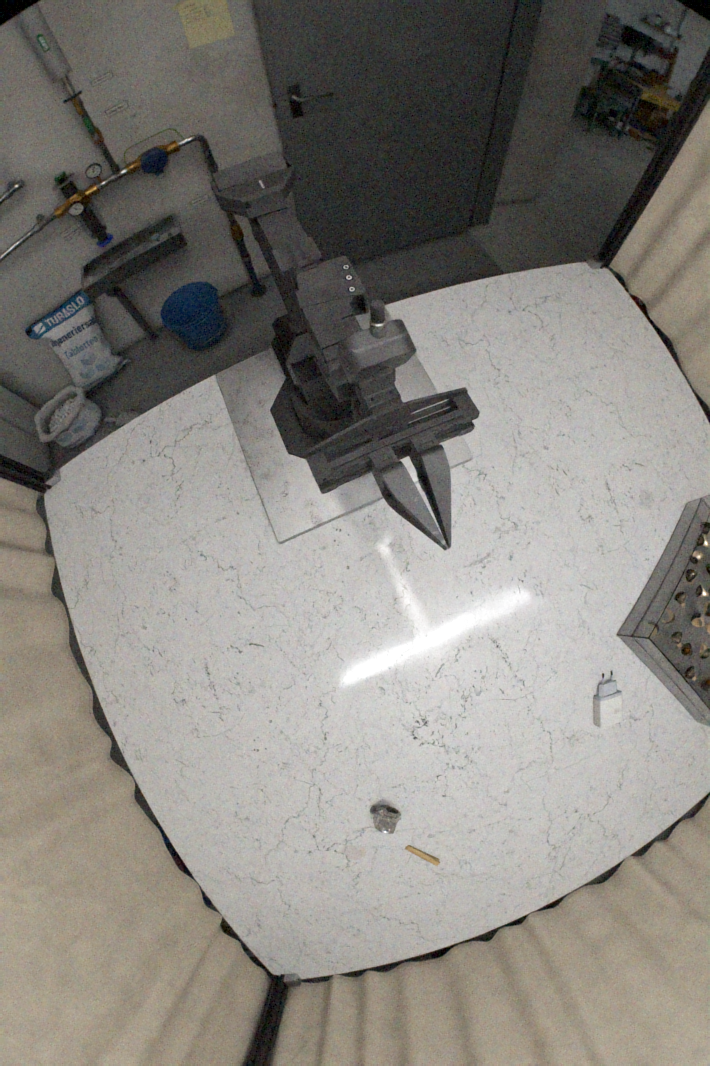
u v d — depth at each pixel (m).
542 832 0.583
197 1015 0.318
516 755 0.607
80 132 0.584
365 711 0.627
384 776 0.612
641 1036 0.141
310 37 0.505
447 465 0.318
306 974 0.548
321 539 0.663
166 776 0.621
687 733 0.589
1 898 0.221
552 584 0.641
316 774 0.616
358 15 0.440
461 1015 0.355
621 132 1.900
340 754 0.620
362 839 0.597
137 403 1.705
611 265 0.715
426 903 0.572
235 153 0.999
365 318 0.693
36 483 0.651
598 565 0.641
